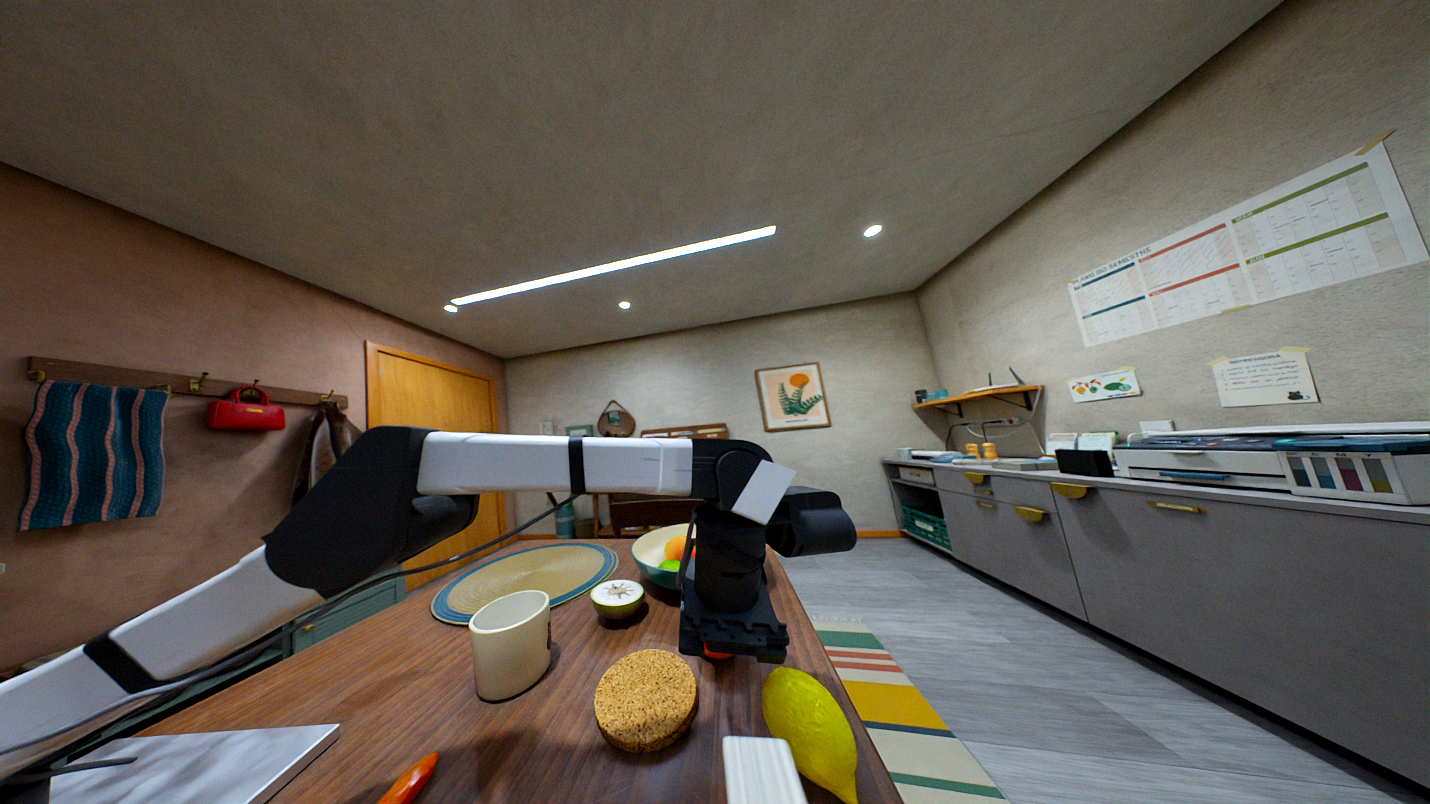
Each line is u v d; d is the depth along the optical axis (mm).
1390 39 627
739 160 1009
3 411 808
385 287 1560
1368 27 645
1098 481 870
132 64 668
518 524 2671
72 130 781
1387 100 638
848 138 963
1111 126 992
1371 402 700
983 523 1293
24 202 875
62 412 845
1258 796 546
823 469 2133
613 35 682
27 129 771
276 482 1280
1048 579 1057
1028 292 1384
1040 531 1059
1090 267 1155
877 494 2043
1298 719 608
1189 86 876
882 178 1126
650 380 2486
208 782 206
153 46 643
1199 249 902
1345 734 561
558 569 556
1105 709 728
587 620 389
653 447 195
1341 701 560
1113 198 1065
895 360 2080
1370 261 678
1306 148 728
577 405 2625
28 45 628
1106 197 1082
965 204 1293
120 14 596
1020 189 1233
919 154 1039
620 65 736
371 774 214
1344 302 712
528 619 288
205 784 205
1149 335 1031
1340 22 671
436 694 284
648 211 1196
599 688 265
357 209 1083
